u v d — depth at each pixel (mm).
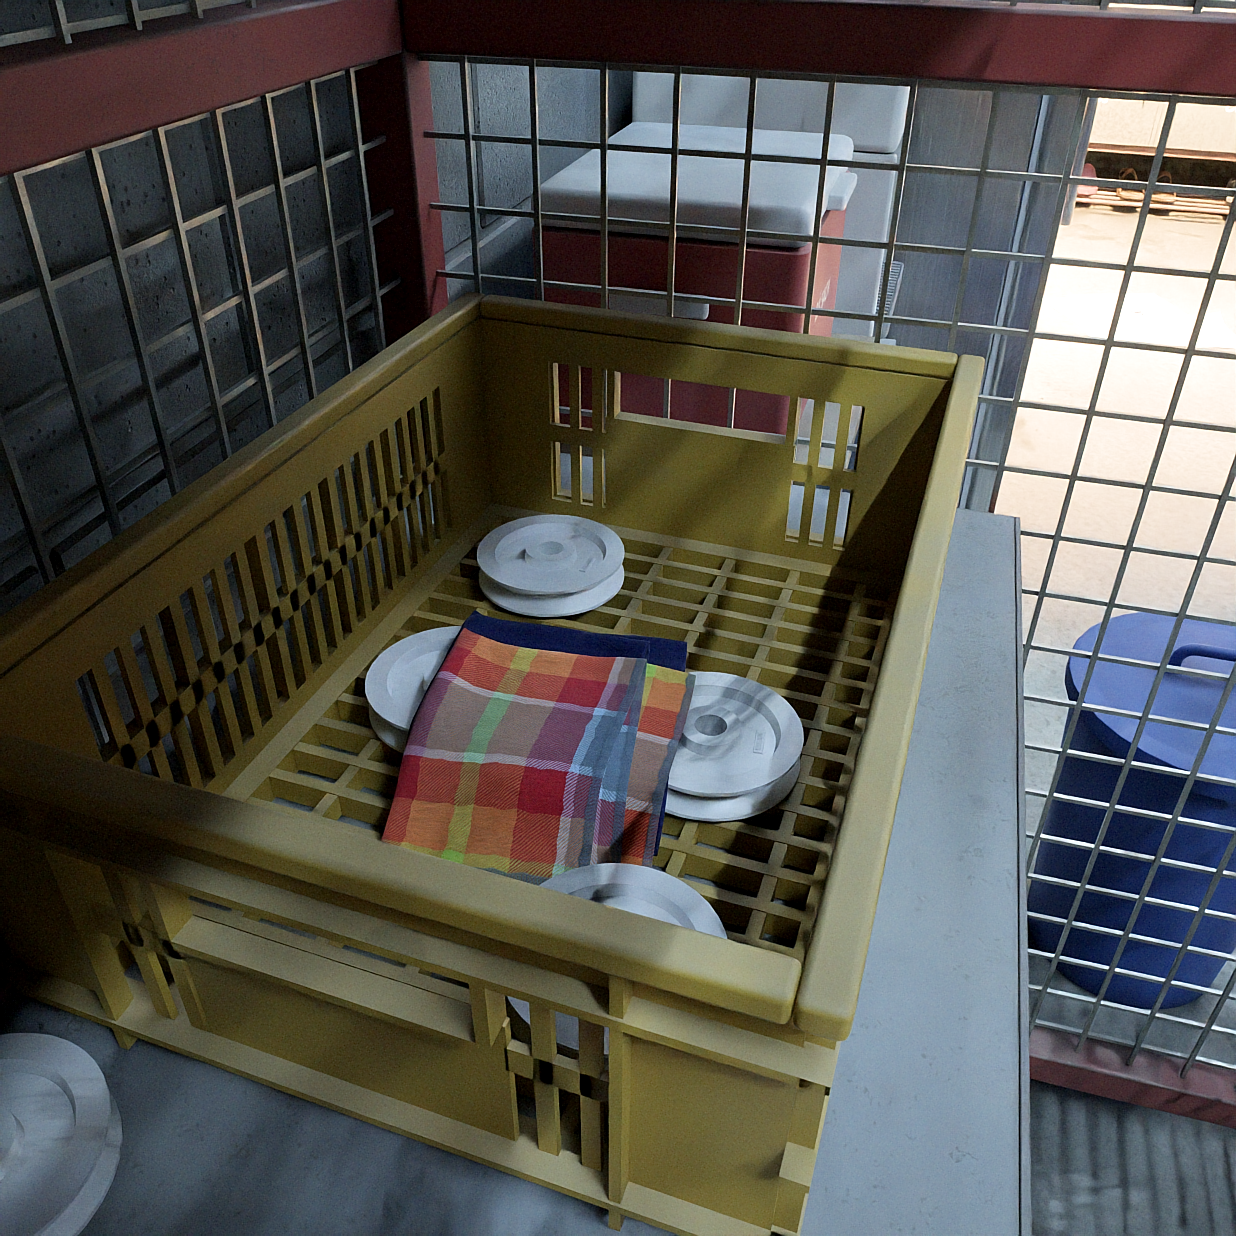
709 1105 316
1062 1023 1261
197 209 636
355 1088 382
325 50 640
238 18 561
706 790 495
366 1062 372
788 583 679
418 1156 392
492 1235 370
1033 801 1561
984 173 683
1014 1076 420
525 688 538
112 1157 383
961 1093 414
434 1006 336
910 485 649
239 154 666
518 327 679
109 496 551
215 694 507
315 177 750
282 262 730
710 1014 293
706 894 474
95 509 602
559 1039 390
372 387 581
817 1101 301
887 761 332
